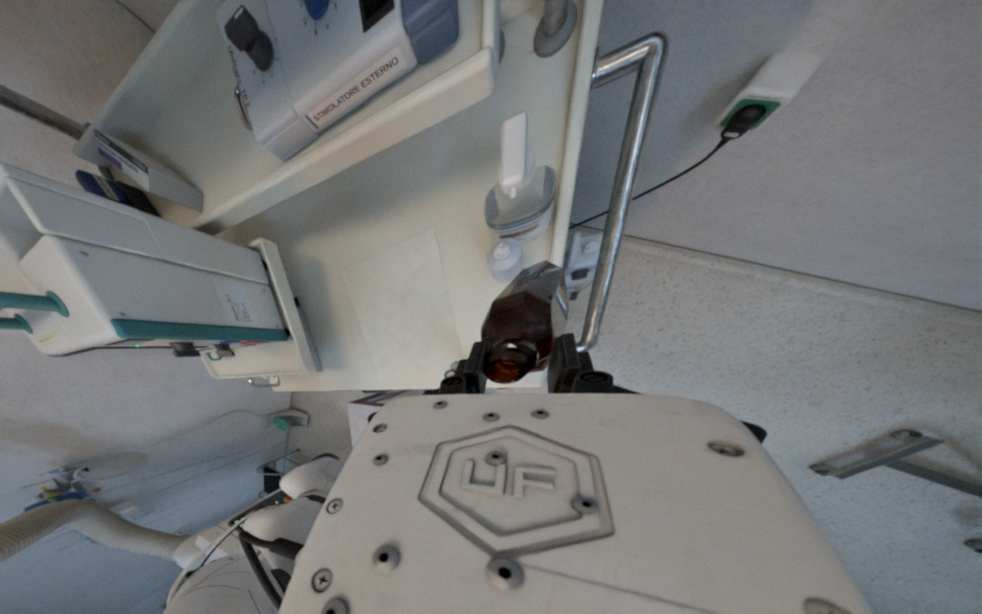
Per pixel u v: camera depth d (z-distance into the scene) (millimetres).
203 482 1908
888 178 452
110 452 1242
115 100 297
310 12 191
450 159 354
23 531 695
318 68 208
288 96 226
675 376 1081
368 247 456
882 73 332
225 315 369
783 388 970
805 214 580
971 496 916
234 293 376
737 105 382
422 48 193
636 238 896
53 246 234
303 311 583
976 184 419
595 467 52
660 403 60
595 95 473
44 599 1455
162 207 386
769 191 552
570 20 259
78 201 242
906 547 1059
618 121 508
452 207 379
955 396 822
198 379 1369
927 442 838
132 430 1260
